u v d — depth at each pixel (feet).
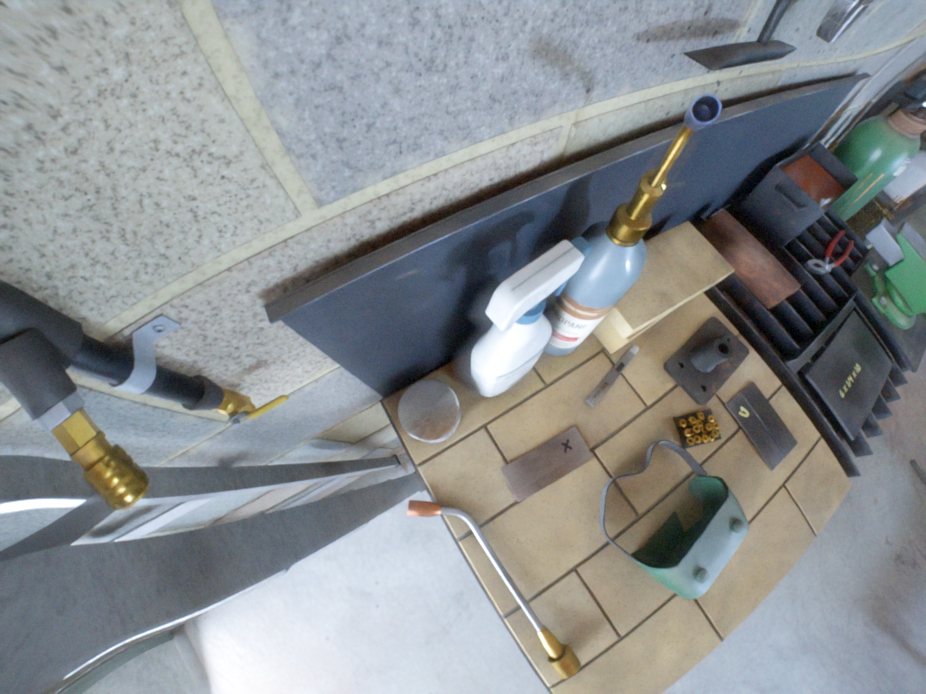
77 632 0.348
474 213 0.740
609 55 0.613
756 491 1.346
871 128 1.809
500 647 3.225
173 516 1.254
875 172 1.921
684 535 1.283
